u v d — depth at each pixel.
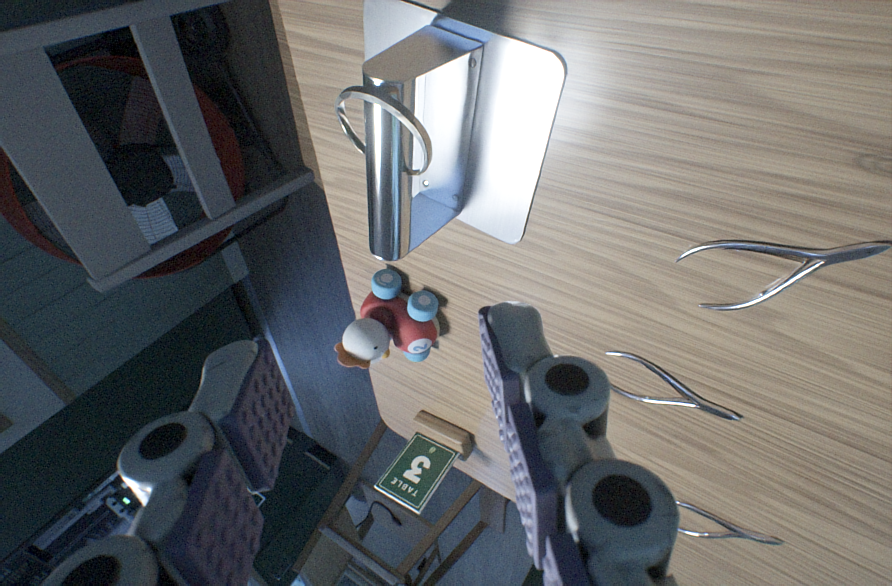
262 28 1.478
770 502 0.413
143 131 1.591
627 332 0.387
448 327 0.519
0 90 0.570
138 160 1.461
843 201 0.253
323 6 0.359
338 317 2.347
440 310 0.509
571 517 0.068
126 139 1.540
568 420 0.083
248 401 0.097
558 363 0.093
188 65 1.794
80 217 0.701
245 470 0.099
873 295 0.272
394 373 0.654
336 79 0.395
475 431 0.627
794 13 0.220
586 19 0.268
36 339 1.839
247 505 0.090
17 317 1.758
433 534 1.633
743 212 0.284
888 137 0.228
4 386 1.811
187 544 0.071
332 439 3.563
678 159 0.286
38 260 1.747
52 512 2.324
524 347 0.098
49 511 2.309
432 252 0.459
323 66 0.394
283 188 0.947
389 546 4.590
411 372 0.626
